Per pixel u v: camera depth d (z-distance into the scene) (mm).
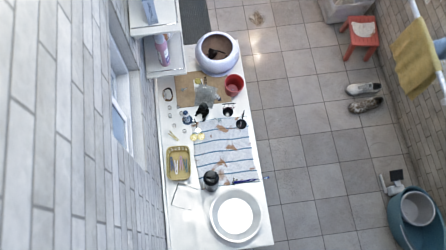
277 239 2553
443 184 2417
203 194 1805
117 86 1452
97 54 835
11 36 435
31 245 421
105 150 802
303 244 2543
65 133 573
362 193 2666
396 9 2706
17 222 397
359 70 3006
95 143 731
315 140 2800
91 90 749
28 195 429
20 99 438
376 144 2792
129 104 1427
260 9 3205
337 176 2706
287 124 2843
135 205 1062
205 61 1874
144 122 1451
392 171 2581
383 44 2944
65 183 548
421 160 2626
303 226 2584
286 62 3028
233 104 1969
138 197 1124
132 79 1487
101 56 871
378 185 2685
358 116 2869
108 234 744
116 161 893
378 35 3004
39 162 469
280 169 2722
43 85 511
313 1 3237
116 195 851
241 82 1937
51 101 532
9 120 406
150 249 1226
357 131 2827
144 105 1511
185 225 1754
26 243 411
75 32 689
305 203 2638
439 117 2375
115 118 1241
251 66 3014
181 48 1697
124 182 953
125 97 1436
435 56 1647
